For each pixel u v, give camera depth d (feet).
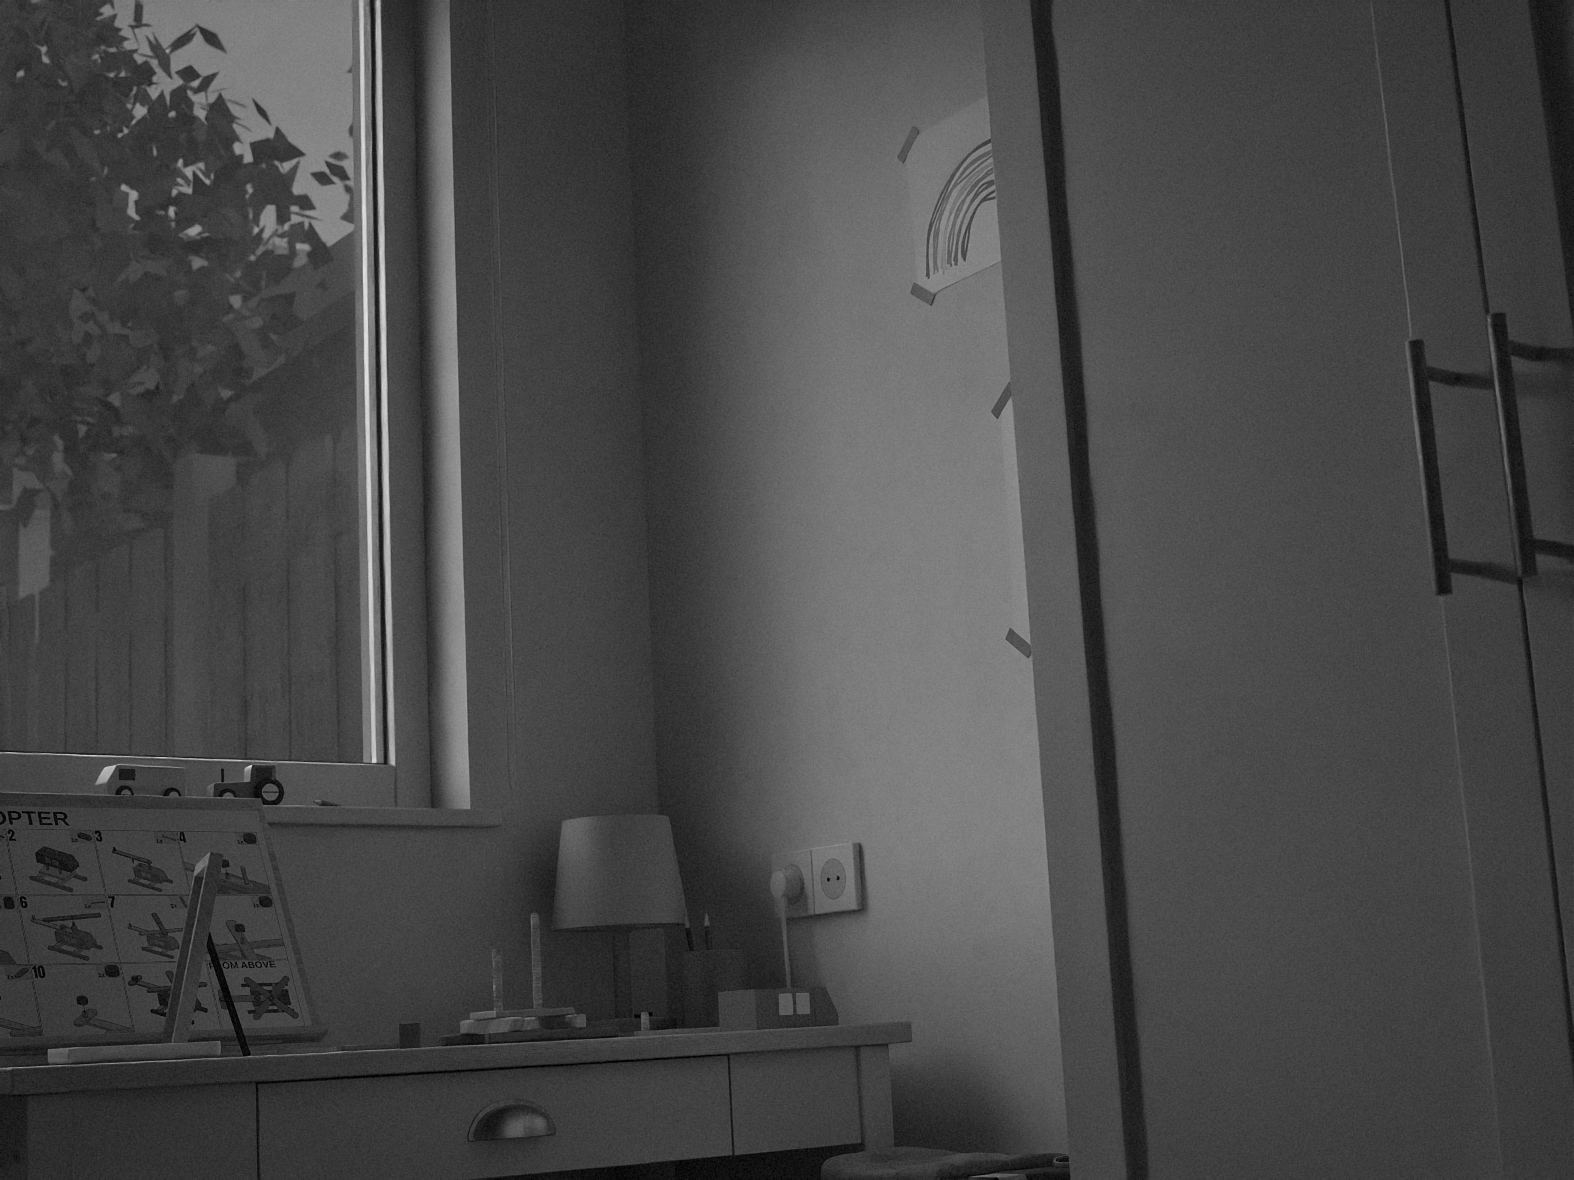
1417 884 4.824
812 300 9.624
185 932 7.868
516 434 10.165
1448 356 4.831
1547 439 4.618
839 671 9.289
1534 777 4.583
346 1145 7.113
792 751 9.500
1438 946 4.768
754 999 8.230
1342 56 5.156
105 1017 7.840
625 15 11.001
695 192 10.396
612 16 10.965
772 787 9.591
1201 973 5.291
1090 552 5.690
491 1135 7.365
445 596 9.970
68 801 8.347
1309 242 5.196
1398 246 4.991
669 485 10.383
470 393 10.054
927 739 8.821
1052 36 5.942
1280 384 5.235
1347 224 5.110
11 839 8.104
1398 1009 4.837
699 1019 9.090
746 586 9.848
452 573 9.935
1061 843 5.657
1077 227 5.814
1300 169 5.233
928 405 8.967
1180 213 5.528
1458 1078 4.701
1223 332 5.388
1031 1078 8.220
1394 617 4.927
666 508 10.388
